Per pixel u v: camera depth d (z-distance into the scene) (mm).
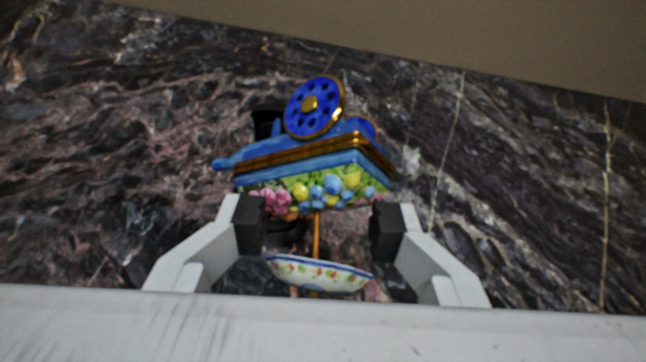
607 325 66
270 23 413
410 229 98
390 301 222
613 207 274
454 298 77
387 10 356
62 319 61
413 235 96
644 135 329
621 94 358
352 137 97
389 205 107
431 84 370
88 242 241
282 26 412
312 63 388
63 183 273
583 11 303
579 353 60
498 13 326
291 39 419
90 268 230
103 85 352
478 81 376
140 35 414
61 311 62
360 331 62
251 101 343
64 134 307
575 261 243
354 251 243
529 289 230
